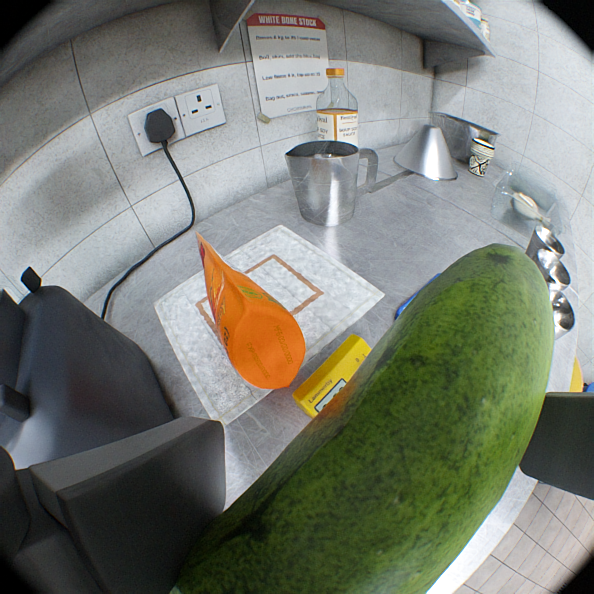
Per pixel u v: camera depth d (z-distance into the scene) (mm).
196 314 305
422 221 392
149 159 323
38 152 163
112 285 375
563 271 205
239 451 203
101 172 275
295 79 370
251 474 188
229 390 239
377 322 276
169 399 239
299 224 409
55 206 242
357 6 225
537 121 359
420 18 218
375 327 272
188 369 257
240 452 202
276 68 329
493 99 453
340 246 363
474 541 105
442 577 88
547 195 509
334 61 376
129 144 280
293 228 403
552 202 477
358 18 287
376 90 505
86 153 234
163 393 244
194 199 437
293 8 222
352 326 276
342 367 205
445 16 158
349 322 275
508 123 475
